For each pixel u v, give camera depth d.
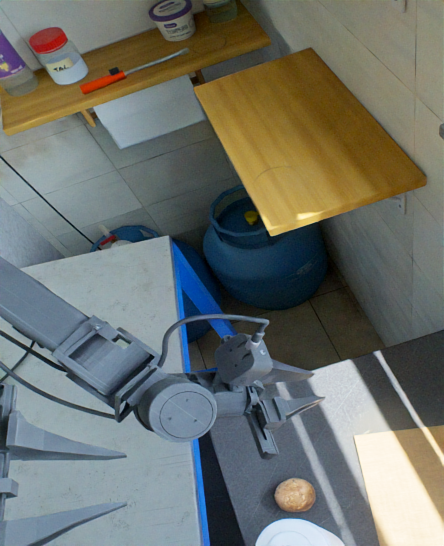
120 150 1.541
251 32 1.148
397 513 0.664
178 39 1.192
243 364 0.523
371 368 0.787
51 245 1.707
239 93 0.901
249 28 1.160
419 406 0.739
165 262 0.991
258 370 0.521
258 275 1.598
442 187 0.674
